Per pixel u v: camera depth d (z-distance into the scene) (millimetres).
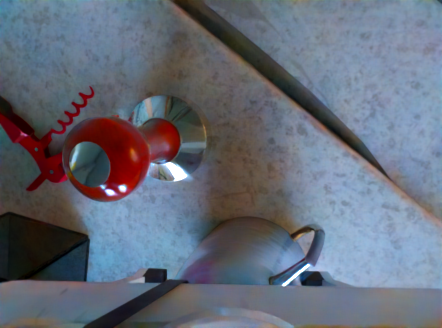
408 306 143
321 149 245
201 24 259
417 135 235
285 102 246
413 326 128
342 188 247
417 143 235
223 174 266
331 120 255
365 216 246
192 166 256
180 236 285
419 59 226
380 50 231
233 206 269
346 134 254
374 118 239
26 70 292
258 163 258
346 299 149
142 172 189
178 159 251
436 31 221
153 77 266
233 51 254
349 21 232
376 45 231
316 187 251
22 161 310
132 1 259
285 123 248
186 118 248
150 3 256
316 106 257
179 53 258
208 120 262
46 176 293
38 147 291
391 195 240
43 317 131
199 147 252
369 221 246
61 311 136
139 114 256
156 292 142
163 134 234
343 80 240
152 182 282
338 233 253
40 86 292
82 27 273
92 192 187
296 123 246
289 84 261
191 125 248
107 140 179
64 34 278
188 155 251
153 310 137
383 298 150
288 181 255
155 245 292
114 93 276
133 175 184
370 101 238
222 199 270
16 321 130
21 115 301
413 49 226
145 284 162
